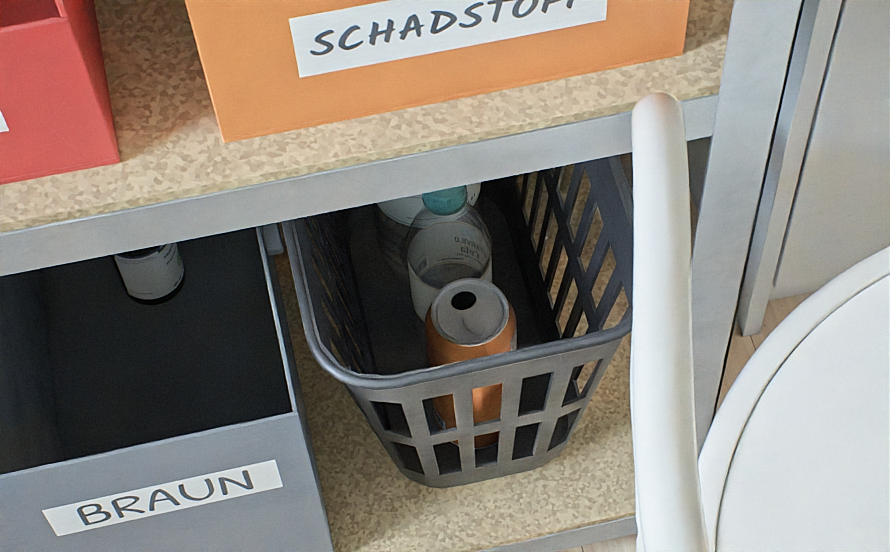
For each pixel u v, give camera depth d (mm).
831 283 948
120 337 1377
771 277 1387
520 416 1181
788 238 1339
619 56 846
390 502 1307
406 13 780
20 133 789
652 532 572
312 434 1337
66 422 1339
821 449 900
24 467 1159
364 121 838
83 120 792
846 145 1242
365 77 813
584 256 1420
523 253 1403
